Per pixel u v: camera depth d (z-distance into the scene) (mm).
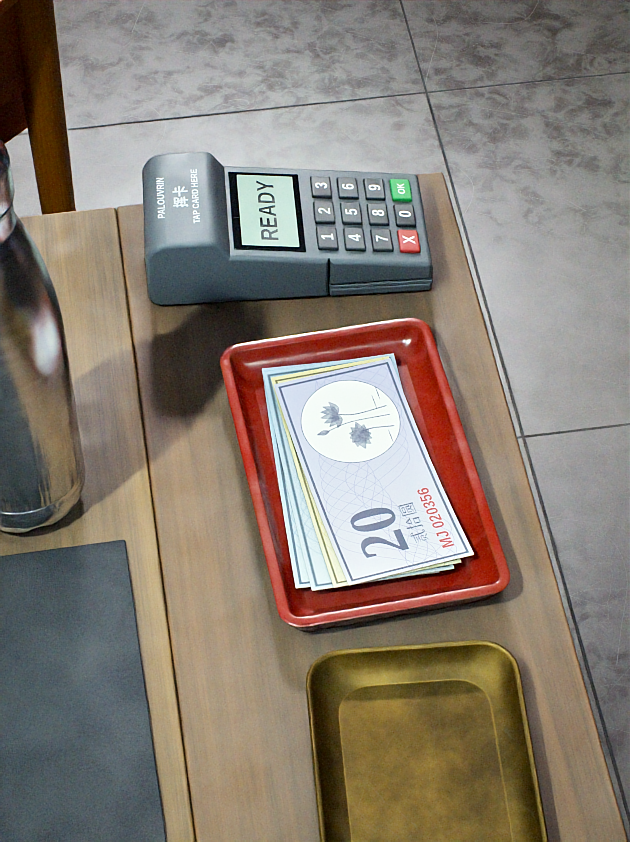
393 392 1144
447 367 1173
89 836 976
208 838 979
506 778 995
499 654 1031
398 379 1153
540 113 2649
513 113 2649
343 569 1064
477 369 1172
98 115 2648
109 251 1234
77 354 1180
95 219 1252
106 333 1191
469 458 1107
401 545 1075
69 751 1006
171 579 1077
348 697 1027
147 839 975
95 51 2731
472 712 1021
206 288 1190
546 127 2631
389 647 1030
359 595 1064
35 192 2555
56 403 1025
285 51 2730
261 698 1030
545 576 1078
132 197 2549
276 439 1130
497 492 1114
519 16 2777
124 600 1065
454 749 1007
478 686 1031
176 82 2689
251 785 997
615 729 2051
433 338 1165
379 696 1027
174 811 988
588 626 2132
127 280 1219
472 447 1135
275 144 2611
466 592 1050
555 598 1069
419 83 2687
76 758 1004
